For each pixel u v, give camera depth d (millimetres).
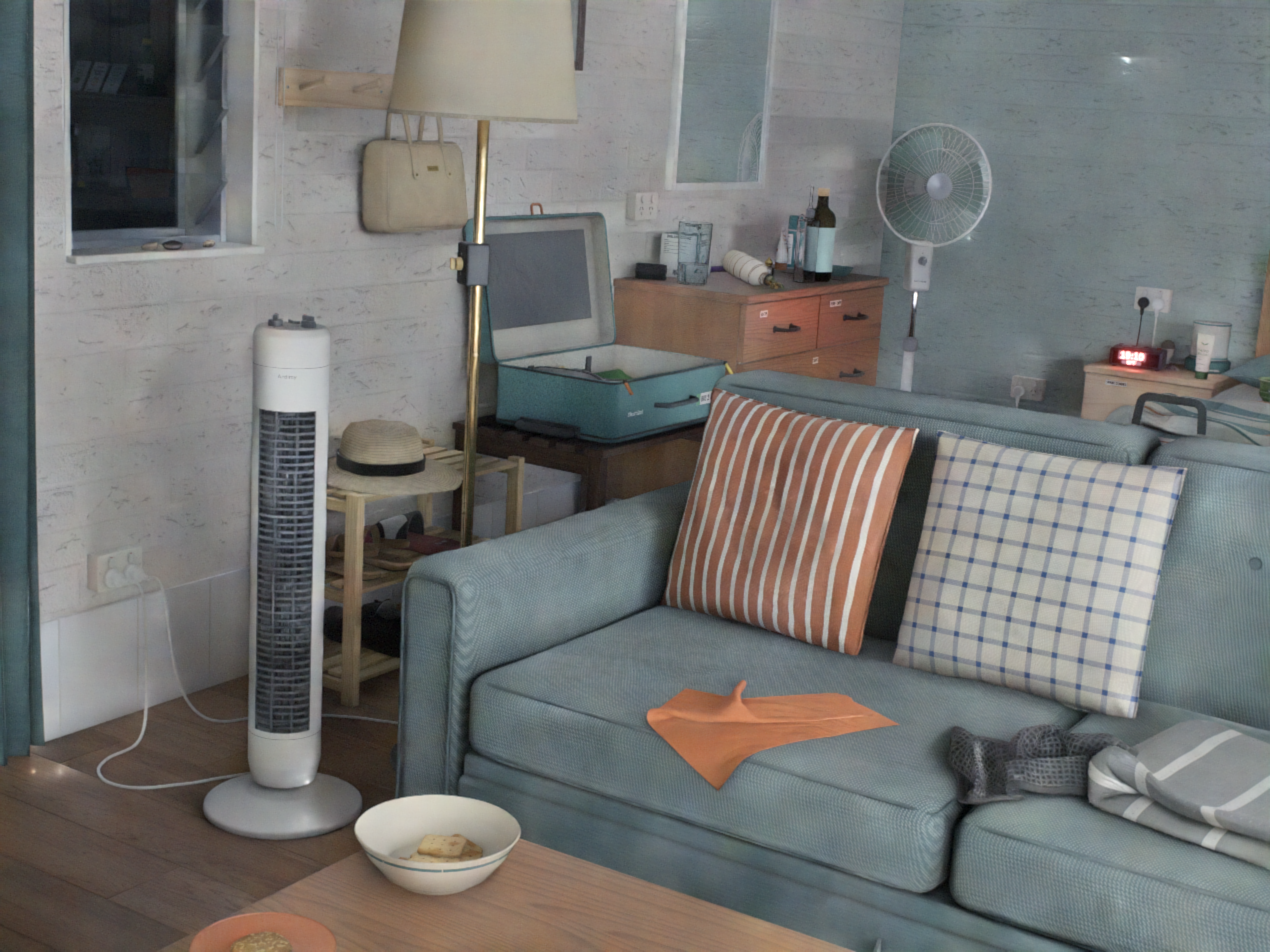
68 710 3494
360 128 3937
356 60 3891
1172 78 5723
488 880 2006
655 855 2541
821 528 2905
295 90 3720
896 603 3035
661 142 5006
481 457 4178
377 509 4214
